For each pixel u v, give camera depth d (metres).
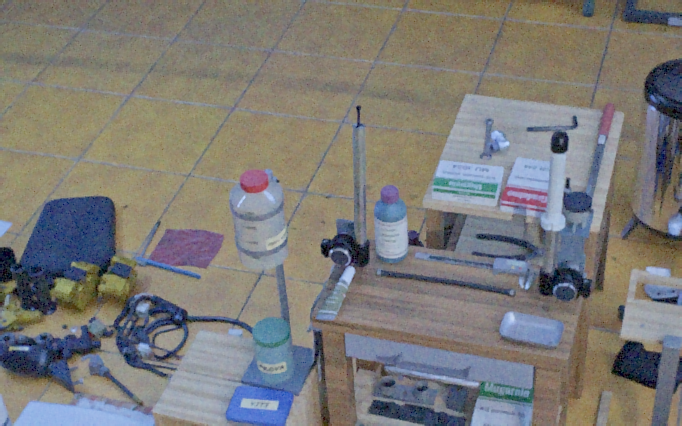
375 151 3.263
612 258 2.858
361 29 3.794
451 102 3.432
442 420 2.298
